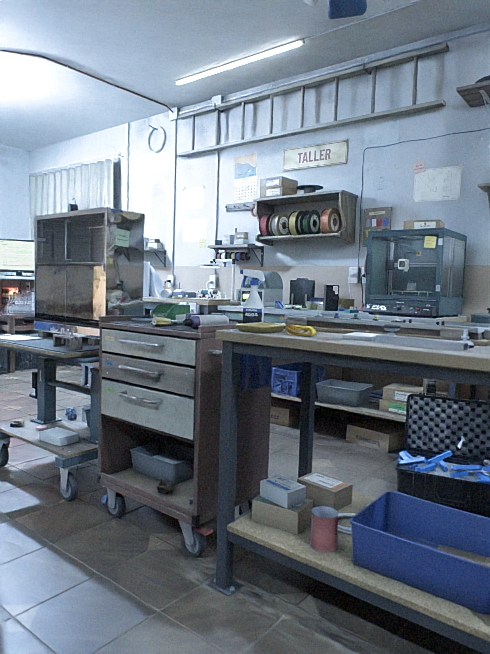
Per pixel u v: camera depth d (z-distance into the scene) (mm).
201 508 1719
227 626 1410
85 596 1524
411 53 3213
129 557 1750
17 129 5461
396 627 1428
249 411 1896
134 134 5069
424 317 2790
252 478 1941
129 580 1615
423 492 2256
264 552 1470
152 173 4924
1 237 6148
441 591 1206
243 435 1877
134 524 1993
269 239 3975
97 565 1694
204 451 1711
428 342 1209
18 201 6282
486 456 2410
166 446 2247
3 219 6151
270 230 3803
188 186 4625
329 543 1406
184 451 2182
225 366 1531
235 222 4294
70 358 2124
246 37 3302
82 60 3720
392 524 1540
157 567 1694
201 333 1660
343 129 3635
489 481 2171
